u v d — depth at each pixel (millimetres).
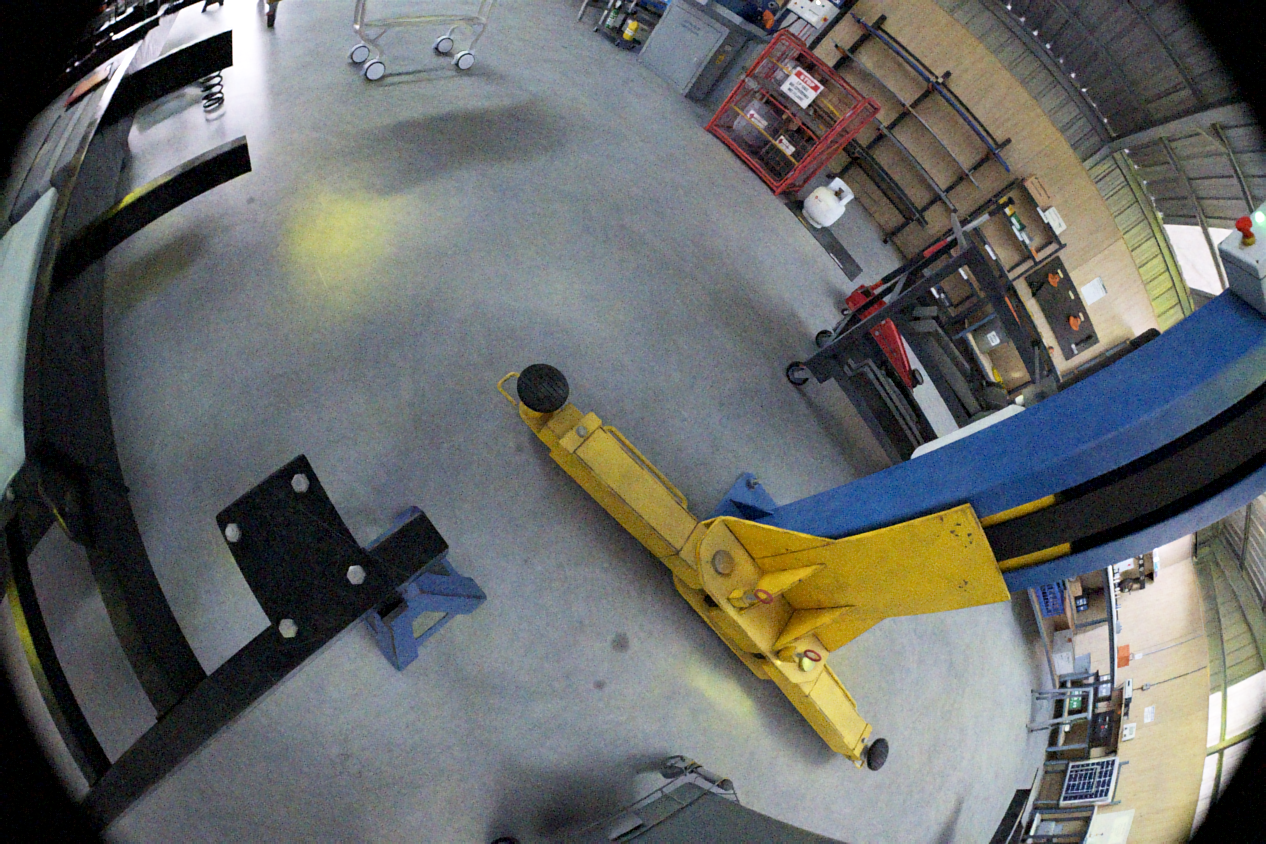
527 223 1269
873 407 1484
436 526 804
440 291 1020
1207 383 161
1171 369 238
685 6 2072
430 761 582
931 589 639
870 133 3220
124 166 431
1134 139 1029
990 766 1416
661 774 744
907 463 768
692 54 2328
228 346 663
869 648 1257
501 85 1587
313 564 296
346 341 840
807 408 1584
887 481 777
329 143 994
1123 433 299
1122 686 1828
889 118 2987
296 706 493
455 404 930
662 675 898
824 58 2980
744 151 2453
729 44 2202
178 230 612
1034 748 1868
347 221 944
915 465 736
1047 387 598
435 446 869
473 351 1004
